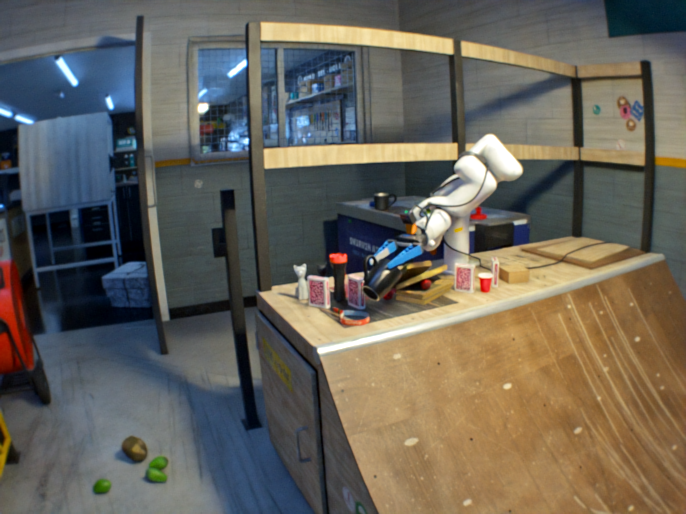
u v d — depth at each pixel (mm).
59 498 1369
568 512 1017
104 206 5895
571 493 1065
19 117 6490
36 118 7452
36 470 1504
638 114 1951
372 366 1200
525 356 1362
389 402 1160
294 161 1631
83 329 3150
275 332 1490
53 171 4081
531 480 1090
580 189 2333
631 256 1903
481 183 1425
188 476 1630
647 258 1862
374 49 3701
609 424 1263
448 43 1814
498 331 1380
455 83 1863
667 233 1907
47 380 2316
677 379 1461
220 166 3355
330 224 3826
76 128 4111
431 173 3692
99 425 1928
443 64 3325
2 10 2333
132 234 6146
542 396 1291
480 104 3046
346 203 3245
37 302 3771
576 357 1419
